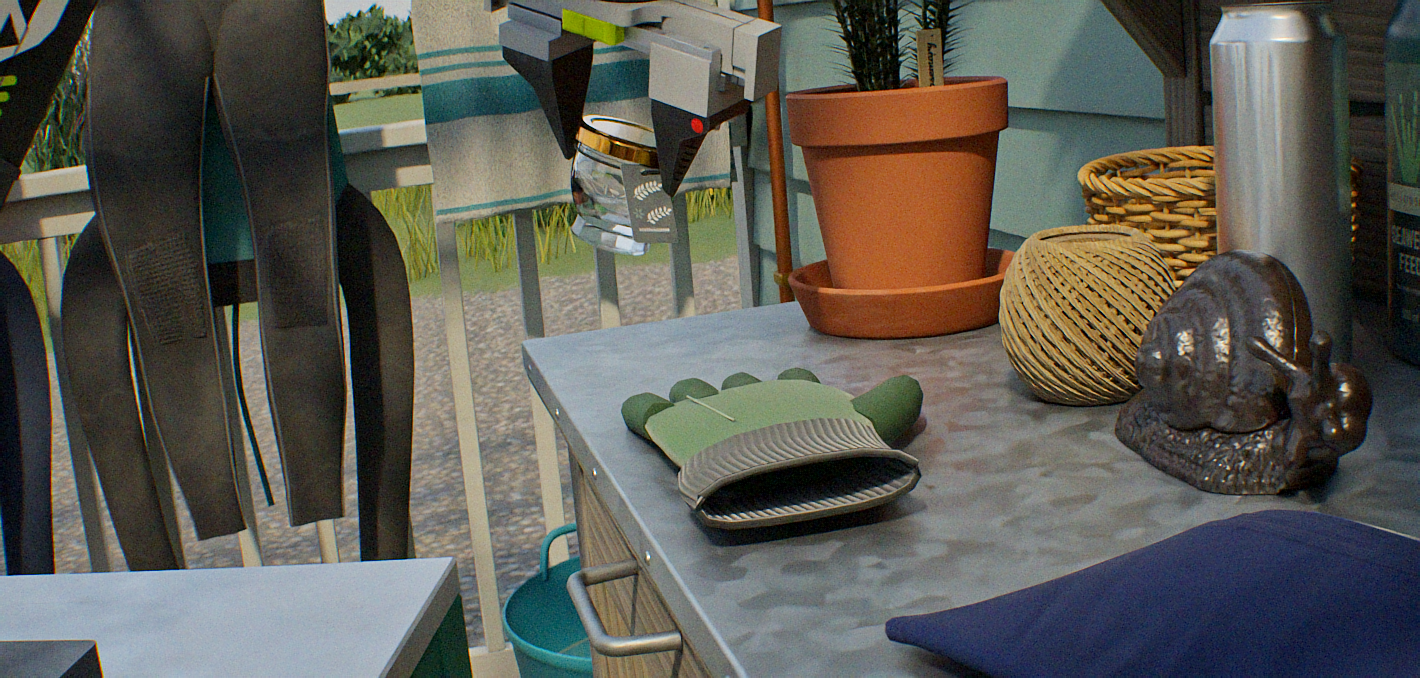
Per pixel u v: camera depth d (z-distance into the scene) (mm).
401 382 2110
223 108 1915
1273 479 516
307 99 1943
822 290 837
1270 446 516
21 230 2006
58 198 2016
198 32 1883
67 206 2022
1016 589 459
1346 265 644
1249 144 636
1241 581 409
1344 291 645
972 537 509
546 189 2081
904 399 618
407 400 2113
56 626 576
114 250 1878
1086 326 634
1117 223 774
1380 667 344
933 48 831
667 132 740
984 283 820
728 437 568
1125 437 594
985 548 497
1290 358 497
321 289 1977
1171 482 544
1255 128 632
